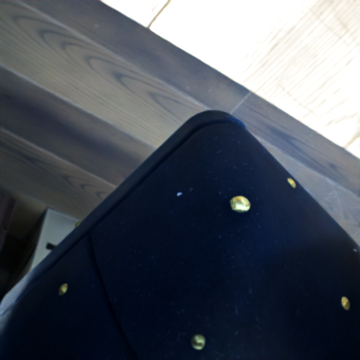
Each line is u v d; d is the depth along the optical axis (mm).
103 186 1593
